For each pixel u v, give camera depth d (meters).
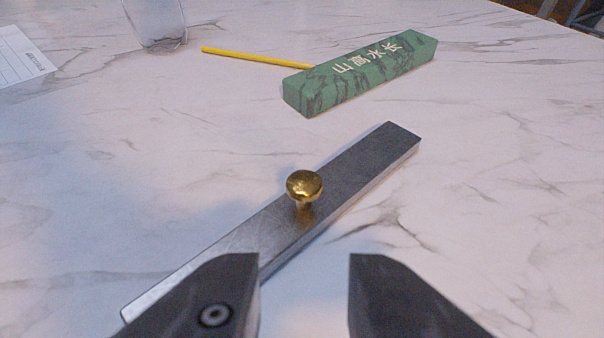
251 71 0.333
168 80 0.323
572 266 0.175
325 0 0.485
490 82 0.311
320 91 0.261
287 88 0.275
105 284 0.171
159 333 0.063
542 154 0.238
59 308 0.162
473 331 0.063
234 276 0.082
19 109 0.290
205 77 0.326
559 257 0.179
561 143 0.246
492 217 0.198
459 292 0.165
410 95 0.297
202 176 0.227
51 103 0.296
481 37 0.384
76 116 0.281
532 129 0.259
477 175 0.224
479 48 0.363
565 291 0.165
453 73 0.324
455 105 0.284
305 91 0.260
